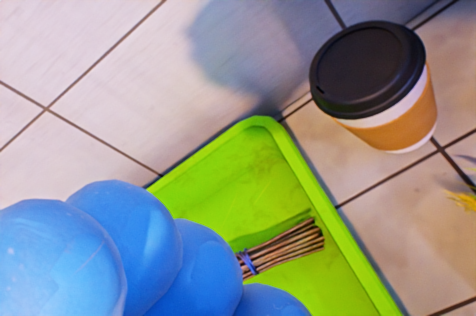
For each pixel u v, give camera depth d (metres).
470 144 0.384
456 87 0.401
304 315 0.068
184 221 0.068
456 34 0.413
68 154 0.463
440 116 0.402
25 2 0.336
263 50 0.425
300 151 0.463
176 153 0.503
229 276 0.063
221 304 0.062
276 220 0.454
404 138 0.375
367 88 0.331
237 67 0.432
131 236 0.051
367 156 0.425
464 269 0.364
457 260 0.368
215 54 0.414
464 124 0.390
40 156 0.456
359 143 0.432
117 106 0.431
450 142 0.392
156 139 0.478
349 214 0.420
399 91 0.325
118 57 0.391
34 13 0.344
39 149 0.448
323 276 0.415
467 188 0.377
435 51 0.419
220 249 0.064
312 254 0.426
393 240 0.395
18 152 0.444
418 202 0.393
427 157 0.398
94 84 0.406
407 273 0.383
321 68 0.354
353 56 0.344
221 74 0.433
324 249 0.417
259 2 0.386
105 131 0.452
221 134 0.497
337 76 0.345
